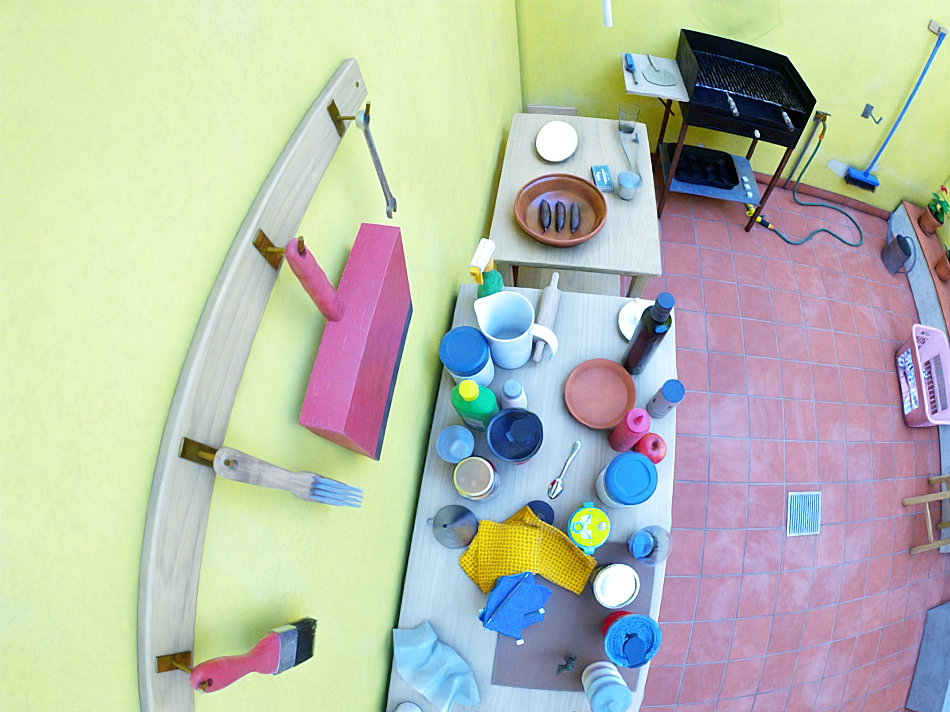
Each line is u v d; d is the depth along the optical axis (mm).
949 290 1541
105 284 190
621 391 937
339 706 514
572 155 1413
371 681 662
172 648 207
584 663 712
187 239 260
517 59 1794
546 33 1692
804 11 1135
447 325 1073
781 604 1342
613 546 809
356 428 445
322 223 454
